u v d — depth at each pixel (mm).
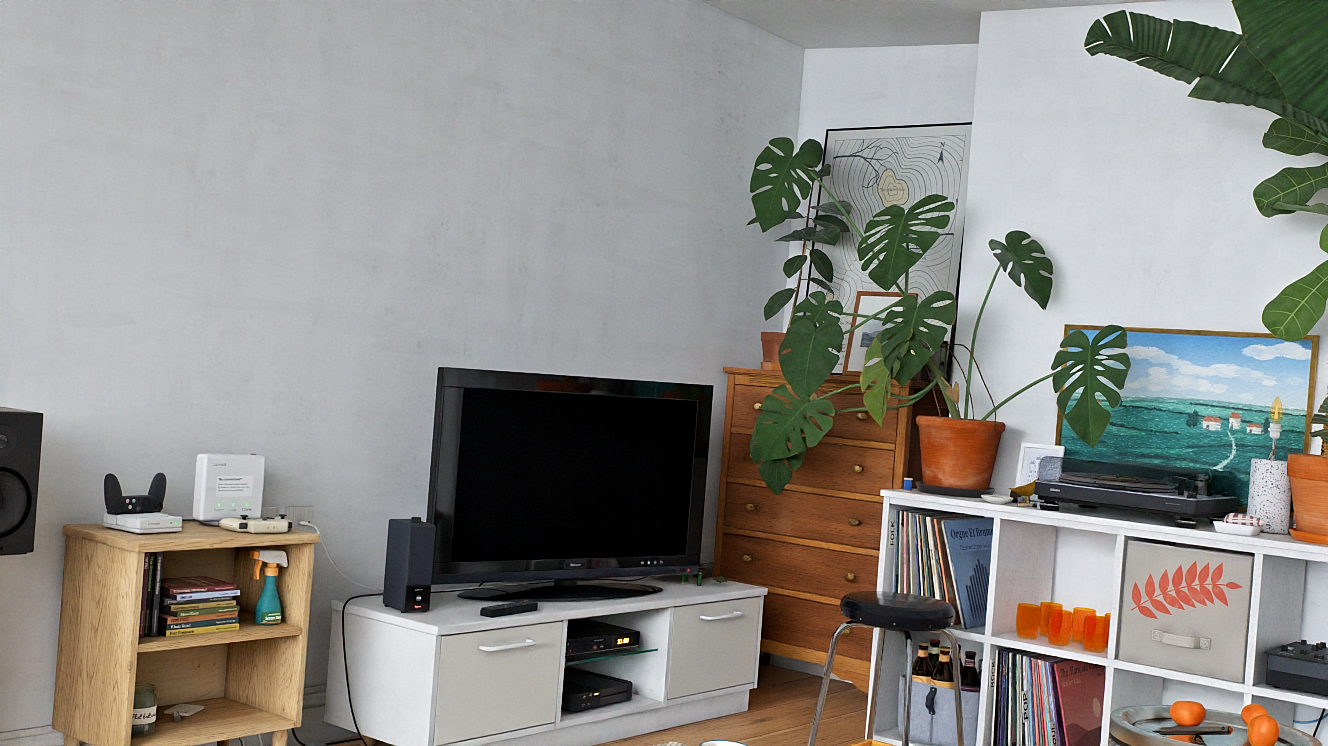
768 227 5004
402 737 3746
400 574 3838
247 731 3460
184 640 3313
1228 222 4213
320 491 3981
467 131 4307
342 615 3877
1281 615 3875
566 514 4280
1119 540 3954
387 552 3903
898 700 4386
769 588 5143
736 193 5334
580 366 4750
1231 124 4219
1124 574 3965
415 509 4247
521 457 4168
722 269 5299
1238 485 4155
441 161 4237
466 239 4331
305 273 3896
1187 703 2296
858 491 4939
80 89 3380
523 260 4519
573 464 4286
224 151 3683
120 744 3215
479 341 4399
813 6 4956
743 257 5392
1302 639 3893
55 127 3340
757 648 4775
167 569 3594
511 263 4480
